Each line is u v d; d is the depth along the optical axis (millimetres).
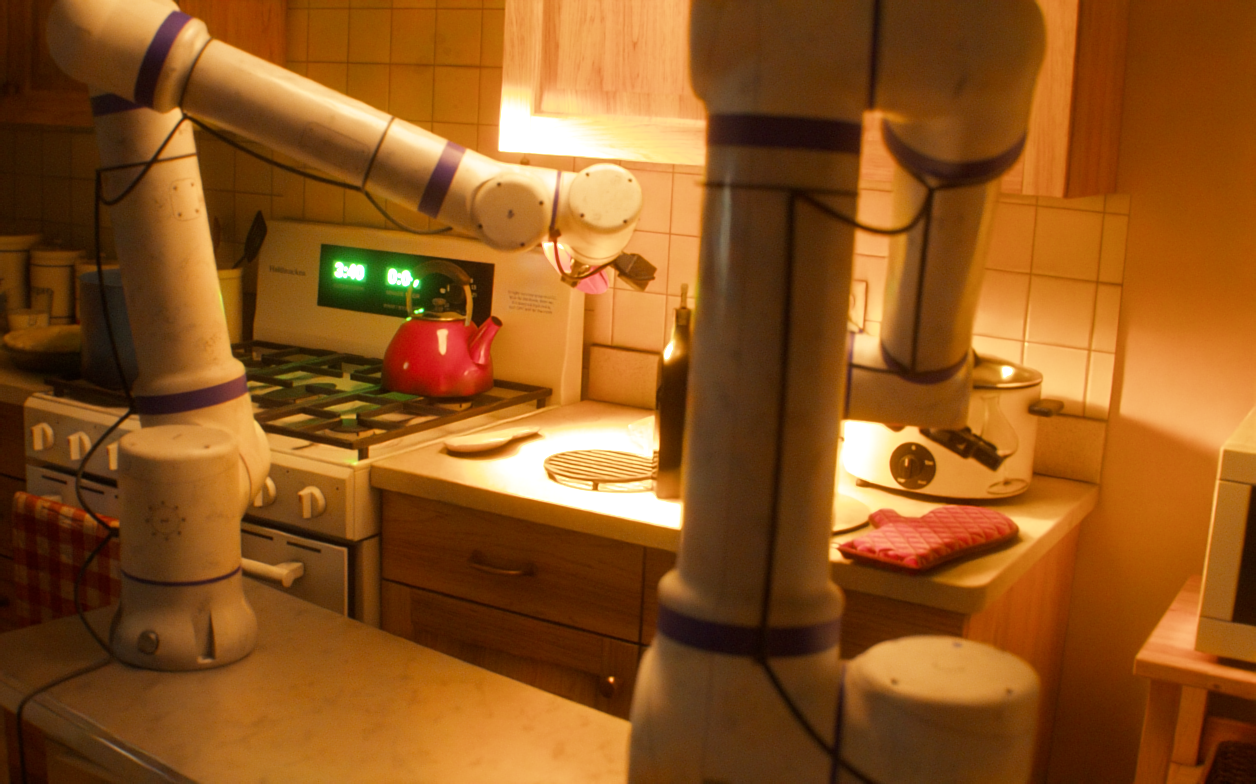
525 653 2217
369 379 2751
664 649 1277
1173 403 2295
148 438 1907
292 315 3032
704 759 1246
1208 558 1888
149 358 2018
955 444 1804
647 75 2288
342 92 2990
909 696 1219
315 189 3062
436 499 2218
